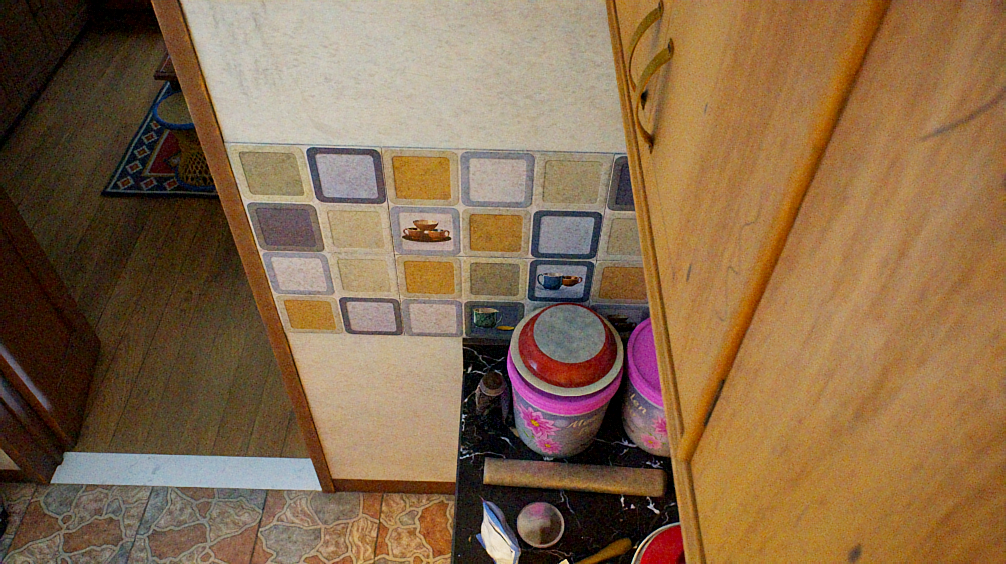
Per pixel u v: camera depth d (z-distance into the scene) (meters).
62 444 2.716
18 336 2.411
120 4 4.609
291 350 1.996
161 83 4.209
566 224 1.620
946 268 0.287
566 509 1.778
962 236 0.277
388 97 1.392
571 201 1.570
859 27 0.350
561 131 1.442
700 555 0.604
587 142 1.461
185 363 2.960
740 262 0.532
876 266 0.340
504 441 1.895
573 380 1.661
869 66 0.352
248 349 3.010
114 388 2.877
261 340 3.041
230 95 1.396
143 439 2.735
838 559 0.369
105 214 3.506
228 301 3.173
